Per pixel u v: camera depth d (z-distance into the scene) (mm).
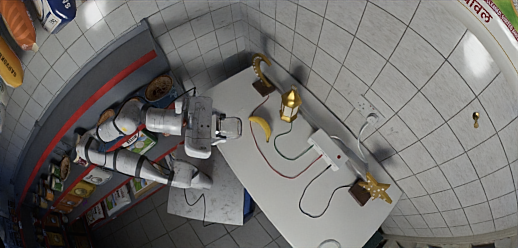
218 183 826
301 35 731
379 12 363
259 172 714
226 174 852
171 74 966
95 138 407
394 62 419
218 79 1426
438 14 204
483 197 164
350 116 757
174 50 948
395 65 421
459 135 277
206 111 489
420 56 324
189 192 795
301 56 827
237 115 861
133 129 367
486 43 63
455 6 86
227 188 813
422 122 412
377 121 600
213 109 512
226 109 880
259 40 1080
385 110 551
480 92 171
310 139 741
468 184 247
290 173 709
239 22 1109
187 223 1297
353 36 505
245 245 1213
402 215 671
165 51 907
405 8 283
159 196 1415
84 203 792
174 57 987
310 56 770
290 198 653
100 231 1054
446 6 105
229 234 1266
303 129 815
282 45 905
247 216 911
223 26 1055
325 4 512
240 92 936
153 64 887
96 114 761
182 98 425
